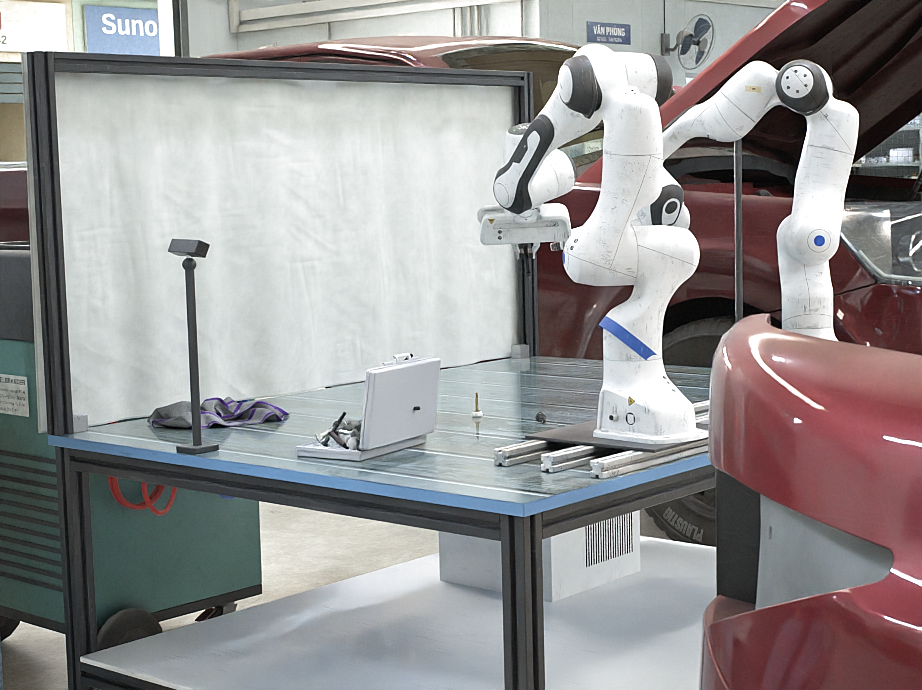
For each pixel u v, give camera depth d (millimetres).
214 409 3605
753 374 1559
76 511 3492
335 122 4125
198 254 3138
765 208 4952
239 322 3923
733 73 5320
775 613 1447
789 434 1478
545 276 5512
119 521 4053
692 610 3753
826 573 1471
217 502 4280
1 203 7689
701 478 3089
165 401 3740
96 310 3594
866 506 1376
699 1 13825
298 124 4026
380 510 2885
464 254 4513
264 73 3854
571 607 3805
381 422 3079
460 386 4092
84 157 3549
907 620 1296
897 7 5720
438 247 4443
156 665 3439
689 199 5137
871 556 1427
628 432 3032
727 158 5967
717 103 3590
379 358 4273
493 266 4628
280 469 3024
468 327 4539
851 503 1391
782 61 5663
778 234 3617
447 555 4060
